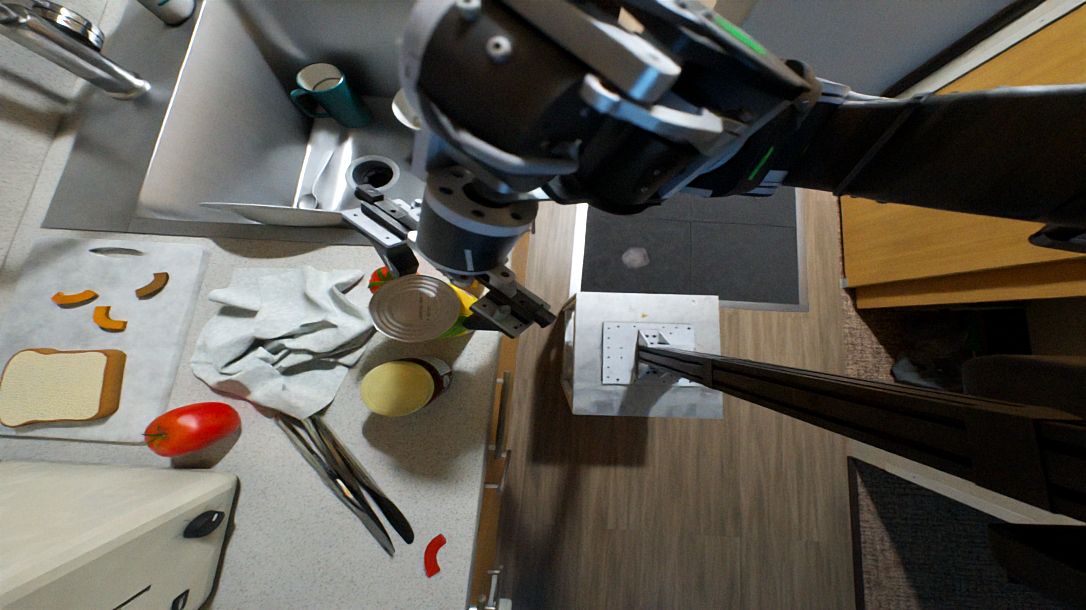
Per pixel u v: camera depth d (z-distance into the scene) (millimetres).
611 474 1148
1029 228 788
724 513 1127
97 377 297
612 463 1154
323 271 337
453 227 128
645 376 730
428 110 86
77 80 375
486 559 748
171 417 265
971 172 134
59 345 314
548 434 1170
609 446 1163
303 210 303
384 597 286
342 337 294
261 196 489
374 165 584
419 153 121
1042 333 1103
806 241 1297
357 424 311
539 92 74
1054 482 142
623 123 117
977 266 876
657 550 1107
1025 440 151
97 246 332
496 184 124
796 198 1322
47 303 321
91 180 351
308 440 309
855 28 965
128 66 376
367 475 298
